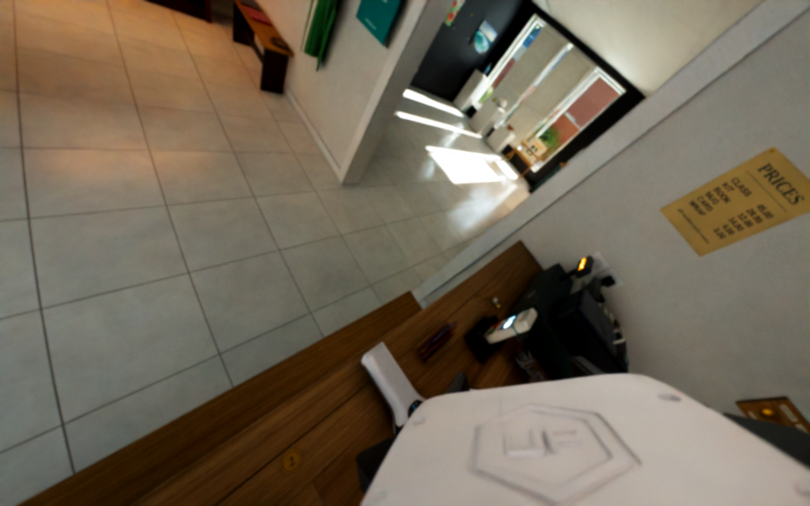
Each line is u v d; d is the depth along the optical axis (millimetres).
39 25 1229
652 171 740
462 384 142
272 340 1092
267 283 1223
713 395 760
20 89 1012
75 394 672
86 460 619
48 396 640
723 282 686
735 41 545
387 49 1322
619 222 838
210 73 1834
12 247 752
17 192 831
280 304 1204
